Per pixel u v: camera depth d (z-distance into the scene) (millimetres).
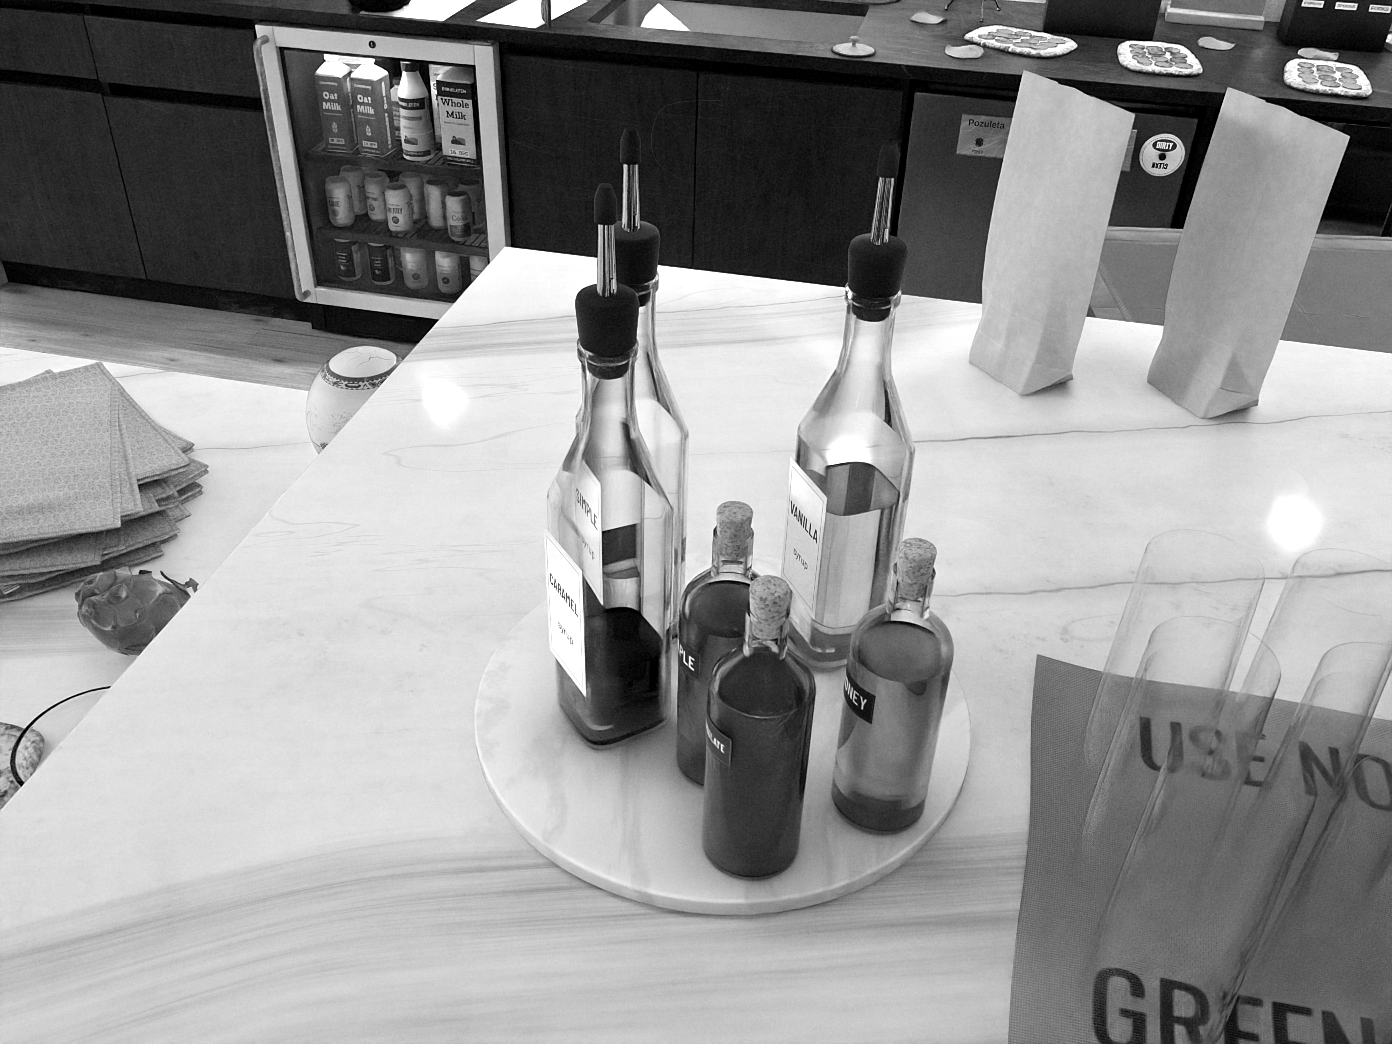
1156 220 2798
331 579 885
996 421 1086
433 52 2935
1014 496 992
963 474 1016
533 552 916
